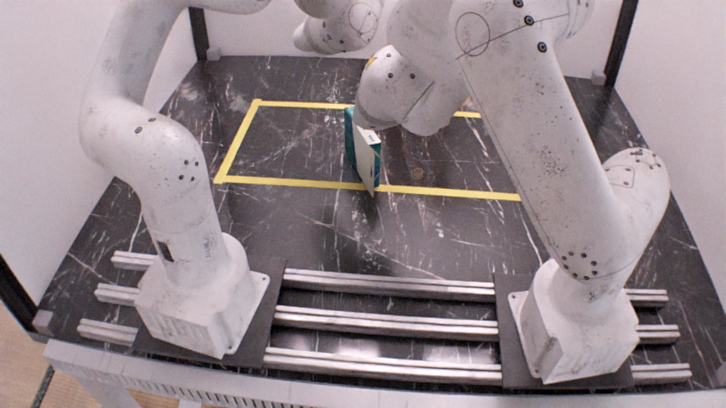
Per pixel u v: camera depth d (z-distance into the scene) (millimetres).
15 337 1528
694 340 619
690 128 792
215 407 1411
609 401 564
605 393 570
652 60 938
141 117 457
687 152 803
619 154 439
